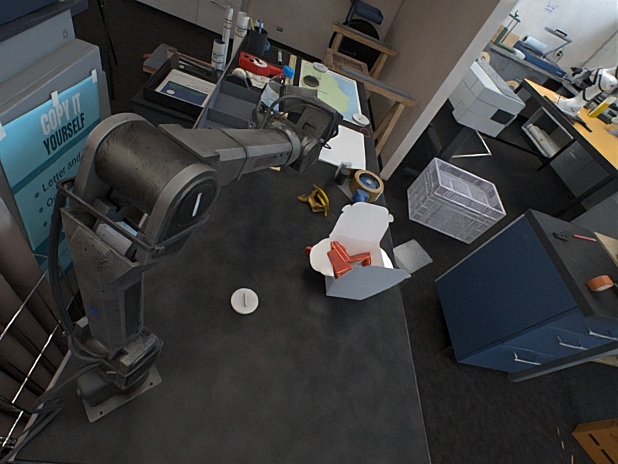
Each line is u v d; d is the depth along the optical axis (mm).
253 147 325
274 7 3484
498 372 1903
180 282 613
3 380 731
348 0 3402
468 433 1588
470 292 1756
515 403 1805
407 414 607
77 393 454
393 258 873
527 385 1919
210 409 499
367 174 1014
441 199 2388
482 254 1745
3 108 700
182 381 509
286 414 533
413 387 648
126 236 225
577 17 4523
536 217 1499
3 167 727
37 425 419
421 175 2693
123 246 246
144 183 215
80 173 230
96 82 1012
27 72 797
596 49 4824
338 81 1535
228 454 471
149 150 220
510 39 4320
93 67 980
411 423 599
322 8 3470
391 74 3162
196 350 546
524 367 1732
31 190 844
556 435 1767
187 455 454
